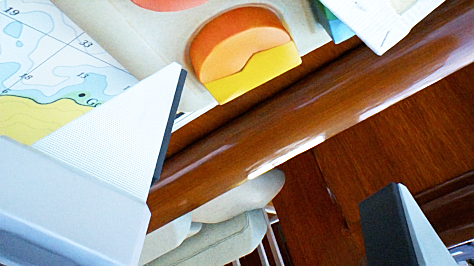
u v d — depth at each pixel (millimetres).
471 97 906
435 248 97
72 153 70
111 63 246
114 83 261
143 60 206
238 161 323
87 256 58
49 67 235
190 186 336
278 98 314
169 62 214
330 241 2038
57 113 269
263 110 317
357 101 295
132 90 86
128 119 80
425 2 184
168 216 367
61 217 59
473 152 863
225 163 323
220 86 216
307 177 2231
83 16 177
